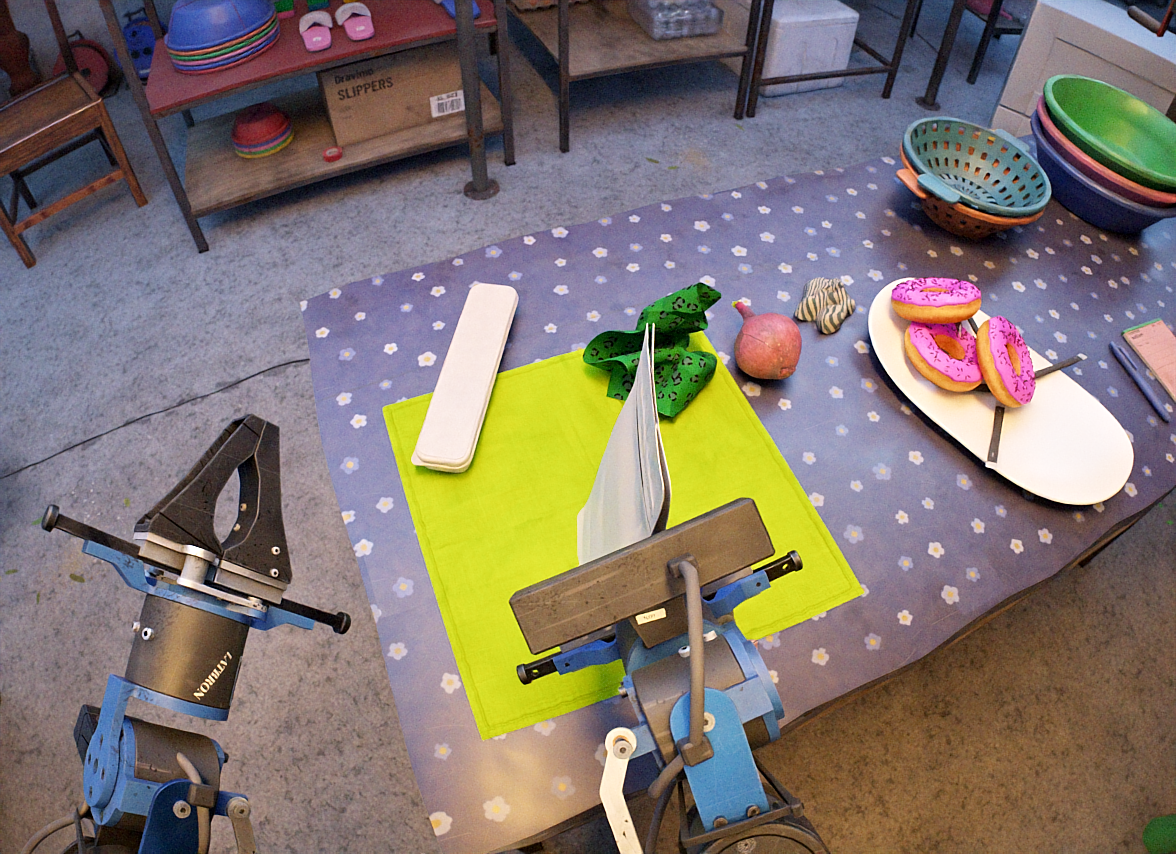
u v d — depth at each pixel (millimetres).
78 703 1224
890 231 942
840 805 1161
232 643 317
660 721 286
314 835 1118
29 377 1748
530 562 650
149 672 289
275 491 364
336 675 1308
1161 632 1321
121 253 2059
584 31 2278
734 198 972
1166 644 1302
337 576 1435
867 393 770
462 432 698
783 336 727
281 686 1288
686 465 712
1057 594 1397
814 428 742
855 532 669
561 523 674
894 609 620
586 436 733
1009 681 1286
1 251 2103
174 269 2003
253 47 1764
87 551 286
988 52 3056
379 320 828
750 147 2369
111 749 266
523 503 687
